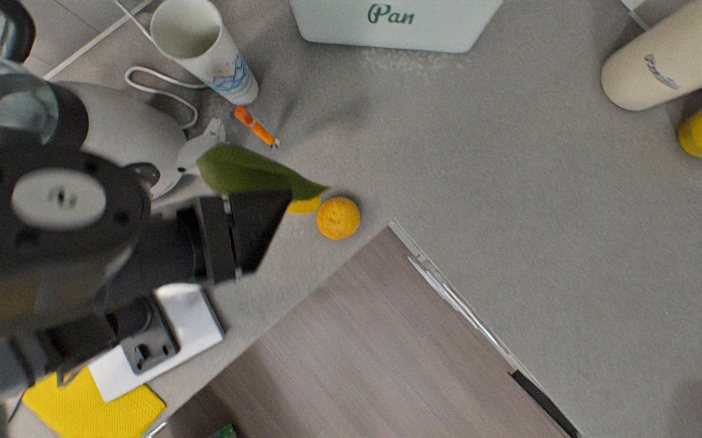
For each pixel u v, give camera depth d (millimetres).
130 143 360
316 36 476
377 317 1337
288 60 493
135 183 134
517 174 484
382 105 490
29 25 242
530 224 478
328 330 1329
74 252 105
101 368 435
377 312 1339
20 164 107
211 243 199
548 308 467
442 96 493
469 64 498
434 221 475
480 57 499
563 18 508
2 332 135
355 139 484
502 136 489
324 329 1329
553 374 459
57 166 115
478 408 1312
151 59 490
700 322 469
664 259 477
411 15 412
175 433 1283
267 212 263
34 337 286
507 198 481
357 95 490
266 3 501
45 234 102
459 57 499
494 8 391
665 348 465
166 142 416
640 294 471
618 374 461
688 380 462
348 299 1341
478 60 499
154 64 489
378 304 1342
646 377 461
